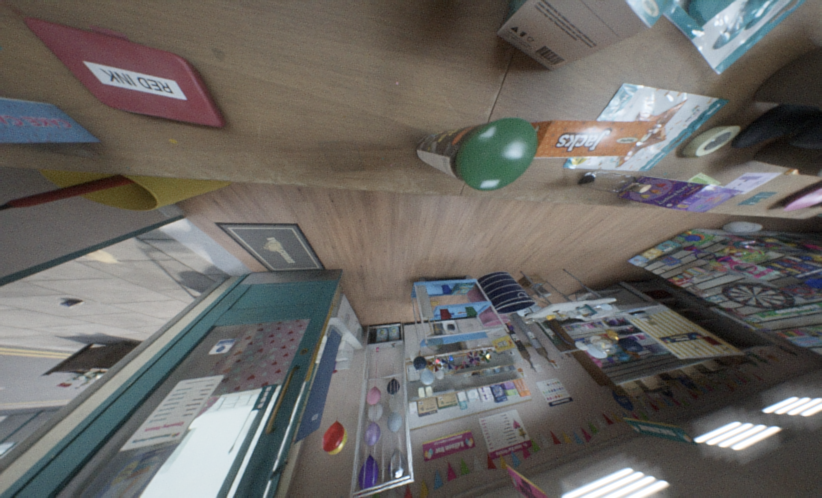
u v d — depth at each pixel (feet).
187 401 2.754
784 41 0.673
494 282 7.404
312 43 0.513
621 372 12.750
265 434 2.519
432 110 0.687
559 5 0.410
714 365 13.249
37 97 0.520
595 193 1.200
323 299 4.691
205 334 3.618
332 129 0.689
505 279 7.398
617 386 11.394
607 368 12.892
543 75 0.650
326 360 6.063
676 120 0.857
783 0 0.558
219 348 3.445
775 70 0.749
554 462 8.529
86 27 0.442
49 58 0.470
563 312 7.158
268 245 4.486
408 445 7.880
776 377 13.848
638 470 7.332
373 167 0.834
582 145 0.498
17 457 2.353
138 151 0.656
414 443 8.597
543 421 9.882
